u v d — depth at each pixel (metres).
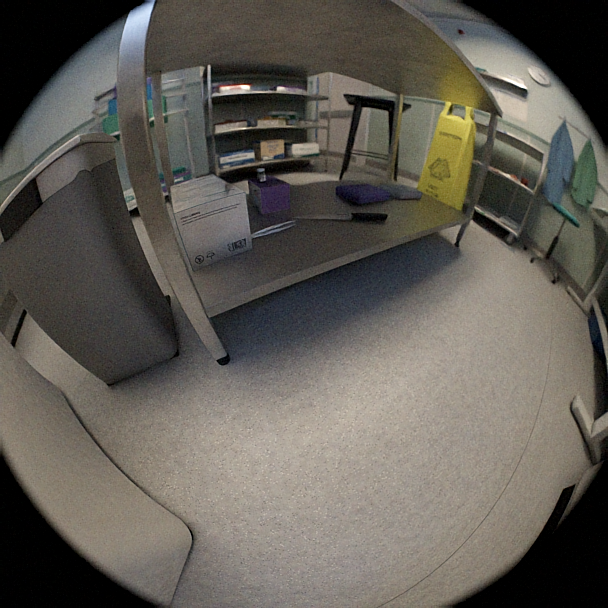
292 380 0.477
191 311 0.342
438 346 0.537
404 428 0.384
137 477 0.253
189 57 0.253
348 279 0.738
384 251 0.884
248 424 0.396
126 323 0.340
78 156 0.115
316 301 0.659
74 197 0.147
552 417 0.270
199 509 0.241
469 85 0.279
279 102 1.630
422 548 0.157
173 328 0.532
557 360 0.419
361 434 0.383
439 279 0.760
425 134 1.733
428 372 0.481
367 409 0.424
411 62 0.301
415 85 0.521
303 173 2.003
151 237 0.225
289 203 0.684
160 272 0.768
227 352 0.523
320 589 0.108
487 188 1.446
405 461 0.328
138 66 0.061
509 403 0.370
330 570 0.152
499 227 1.466
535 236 1.139
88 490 0.087
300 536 0.222
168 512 0.198
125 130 0.116
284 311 0.628
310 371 0.494
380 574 0.125
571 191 0.506
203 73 0.926
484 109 0.418
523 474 0.193
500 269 0.869
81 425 0.266
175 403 0.410
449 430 0.362
